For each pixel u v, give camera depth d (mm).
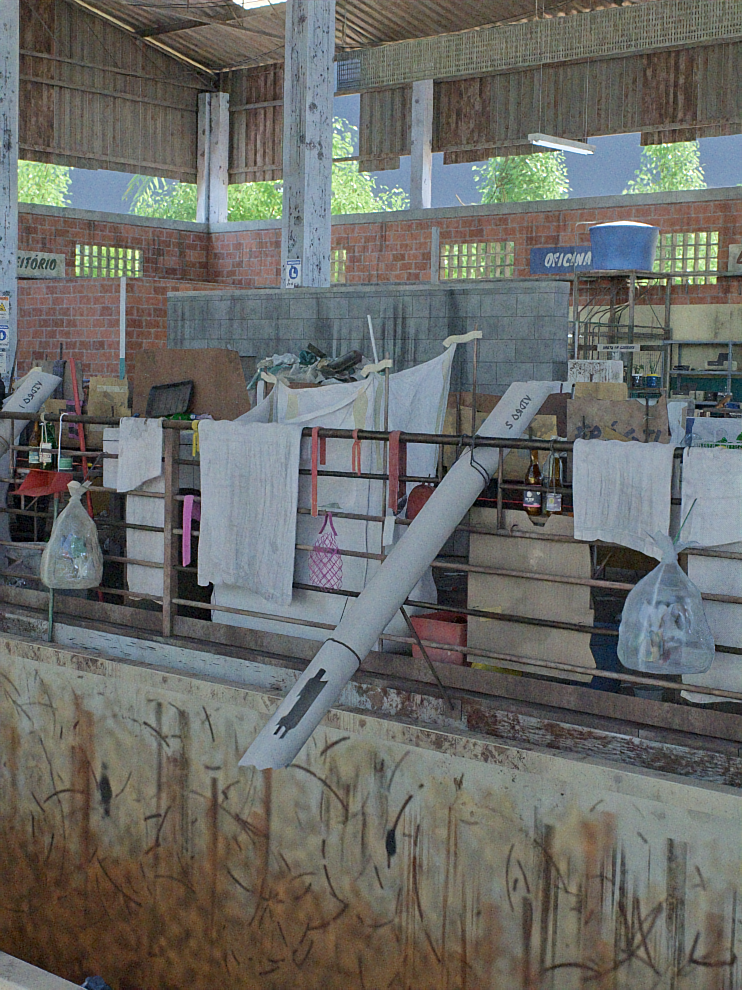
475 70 16893
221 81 31162
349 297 15134
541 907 5752
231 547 7137
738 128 23673
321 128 18066
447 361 7029
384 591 5824
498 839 5872
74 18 28786
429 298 14471
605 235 23690
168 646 7405
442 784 6043
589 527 5833
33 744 7796
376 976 6313
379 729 6244
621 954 5528
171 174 30773
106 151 29530
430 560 5978
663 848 5396
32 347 25501
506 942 5867
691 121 24105
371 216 28227
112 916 7431
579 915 5641
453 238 27035
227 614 7358
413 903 6165
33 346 25482
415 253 27615
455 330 14283
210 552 7216
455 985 6039
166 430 7404
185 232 30720
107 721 7398
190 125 31047
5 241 22260
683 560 5815
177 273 30640
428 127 27451
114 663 7342
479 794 5924
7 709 7931
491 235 26489
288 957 6646
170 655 7398
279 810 6648
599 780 5555
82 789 7545
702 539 5513
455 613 6898
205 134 30919
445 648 6346
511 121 26469
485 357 14068
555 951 5718
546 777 5713
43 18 28299
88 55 29116
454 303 14278
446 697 6210
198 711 6966
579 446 5850
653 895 5430
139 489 7655
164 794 7144
